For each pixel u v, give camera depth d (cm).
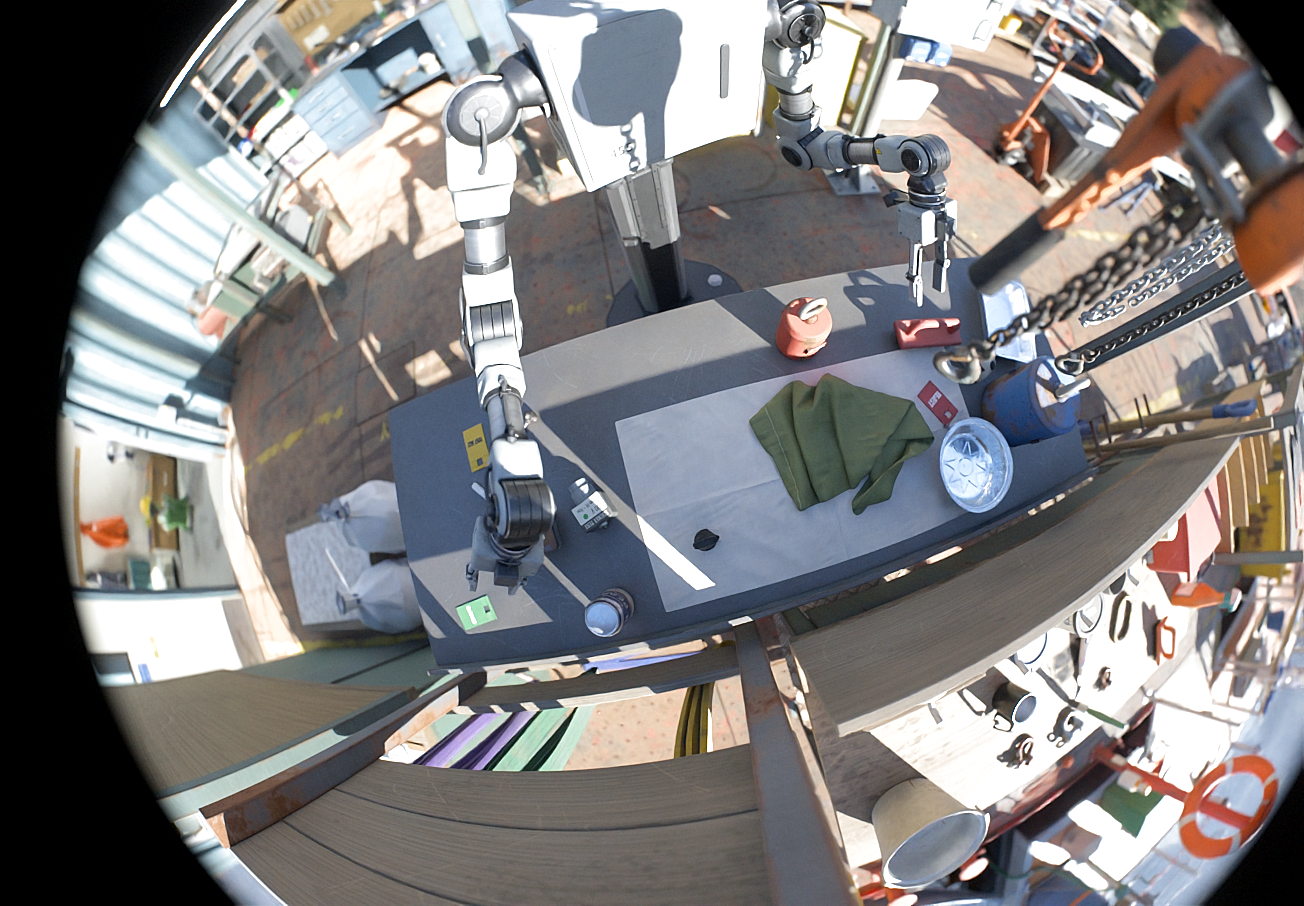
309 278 173.9
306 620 128.8
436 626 69.1
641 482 74.0
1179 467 54.5
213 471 151.4
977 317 79.9
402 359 163.1
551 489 73.8
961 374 39.5
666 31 30.2
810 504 72.4
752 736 38.8
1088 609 54.8
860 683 43.8
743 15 30.9
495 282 50.0
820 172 179.4
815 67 46.8
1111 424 103.7
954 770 61.1
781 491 74.0
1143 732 139.4
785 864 18.4
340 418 159.1
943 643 45.5
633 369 77.2
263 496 151.2
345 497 115.0
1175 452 64.8
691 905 18.5
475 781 39.6
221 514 146.7
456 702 71.8
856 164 60.9
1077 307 23.6
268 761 21.5
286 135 139.9
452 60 172.9
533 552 51.4
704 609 70.9
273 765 22.1
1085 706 56.0
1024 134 160.3
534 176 164.0
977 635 43.3
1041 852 118.8
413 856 20.0
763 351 77.9
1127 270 17.3
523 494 43.3
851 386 73.1
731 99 45.1
